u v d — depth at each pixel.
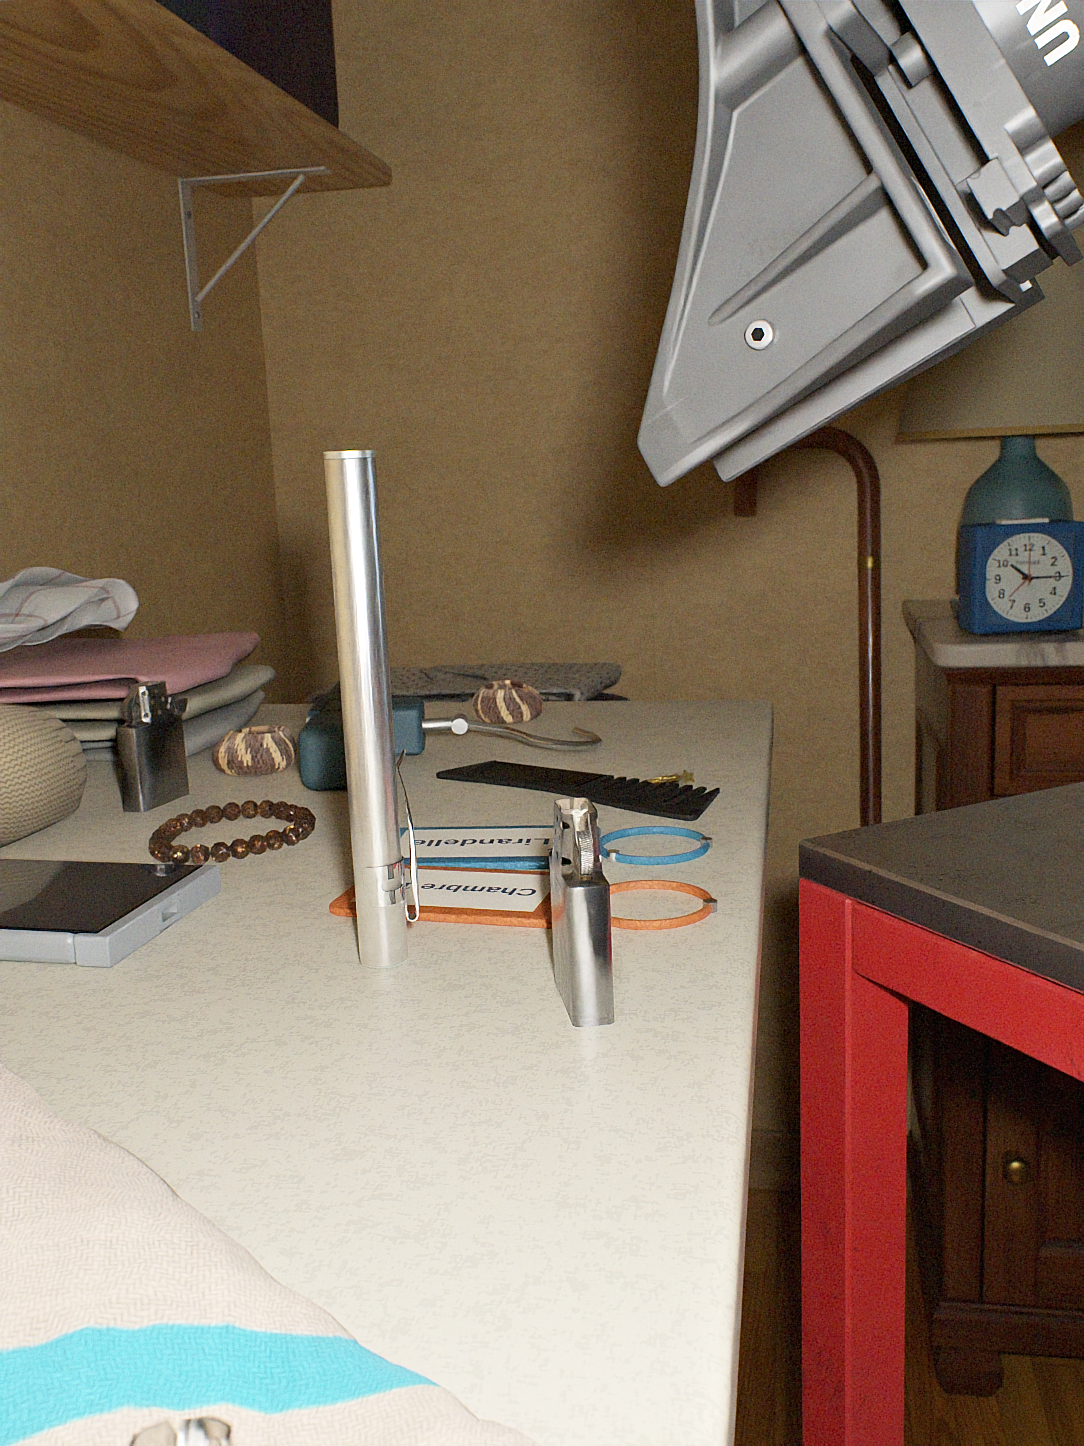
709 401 0.290
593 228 1.408
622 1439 0.196
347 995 0.364
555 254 1.421
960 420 1.166
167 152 1.181
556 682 1.275
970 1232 1.183
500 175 1.415
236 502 1.421
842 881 0.507
